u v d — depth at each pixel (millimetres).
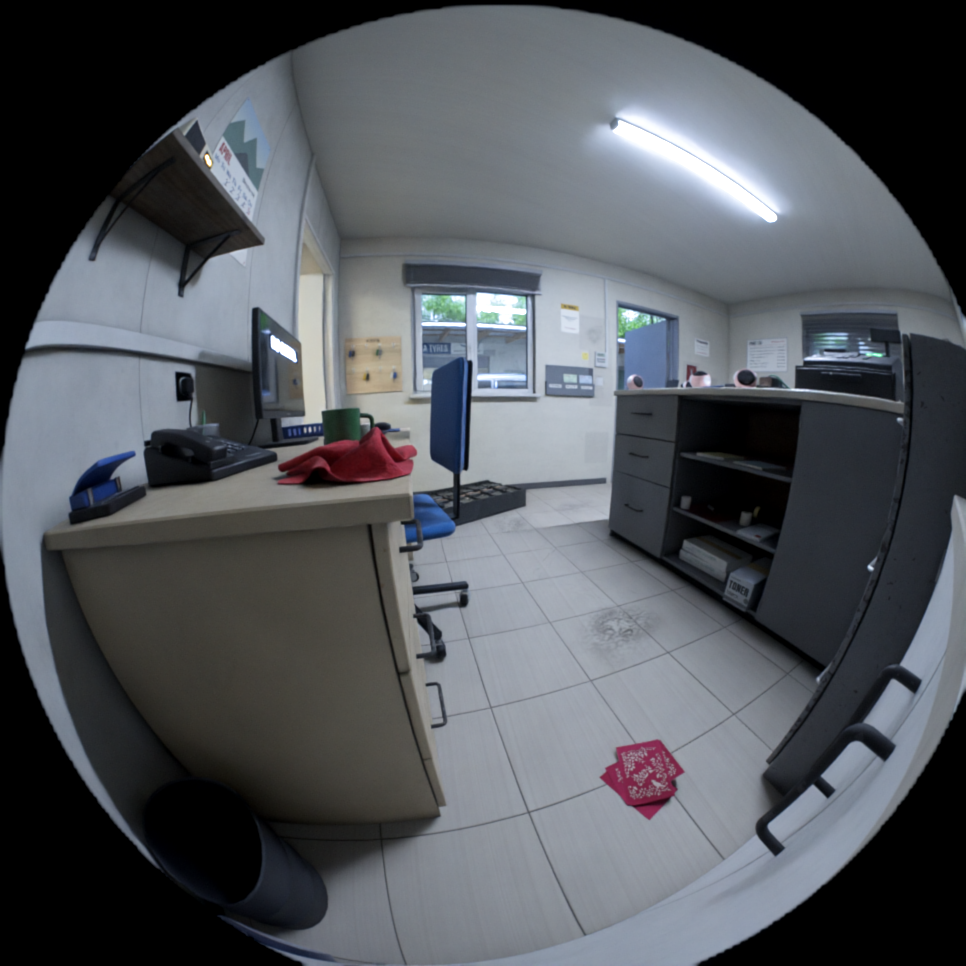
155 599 257
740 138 700
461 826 498
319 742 377
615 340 3132
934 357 157
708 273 2651
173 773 297
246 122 332
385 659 365
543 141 1166
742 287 2759
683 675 898
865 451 590
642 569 1627
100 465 215
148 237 269
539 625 1216
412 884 352
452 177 1526
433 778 467
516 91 757
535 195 1760
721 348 3559
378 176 1406
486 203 1874
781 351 2846
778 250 1737
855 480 634
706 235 1923
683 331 3329
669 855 376
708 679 860
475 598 1409
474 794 579
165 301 422
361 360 2529
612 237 2297
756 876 67
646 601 1337
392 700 387
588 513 2549
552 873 386
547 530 2204
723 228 1736
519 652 1070
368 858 394
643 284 3026
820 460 752
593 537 2068
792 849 64
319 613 325
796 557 861
